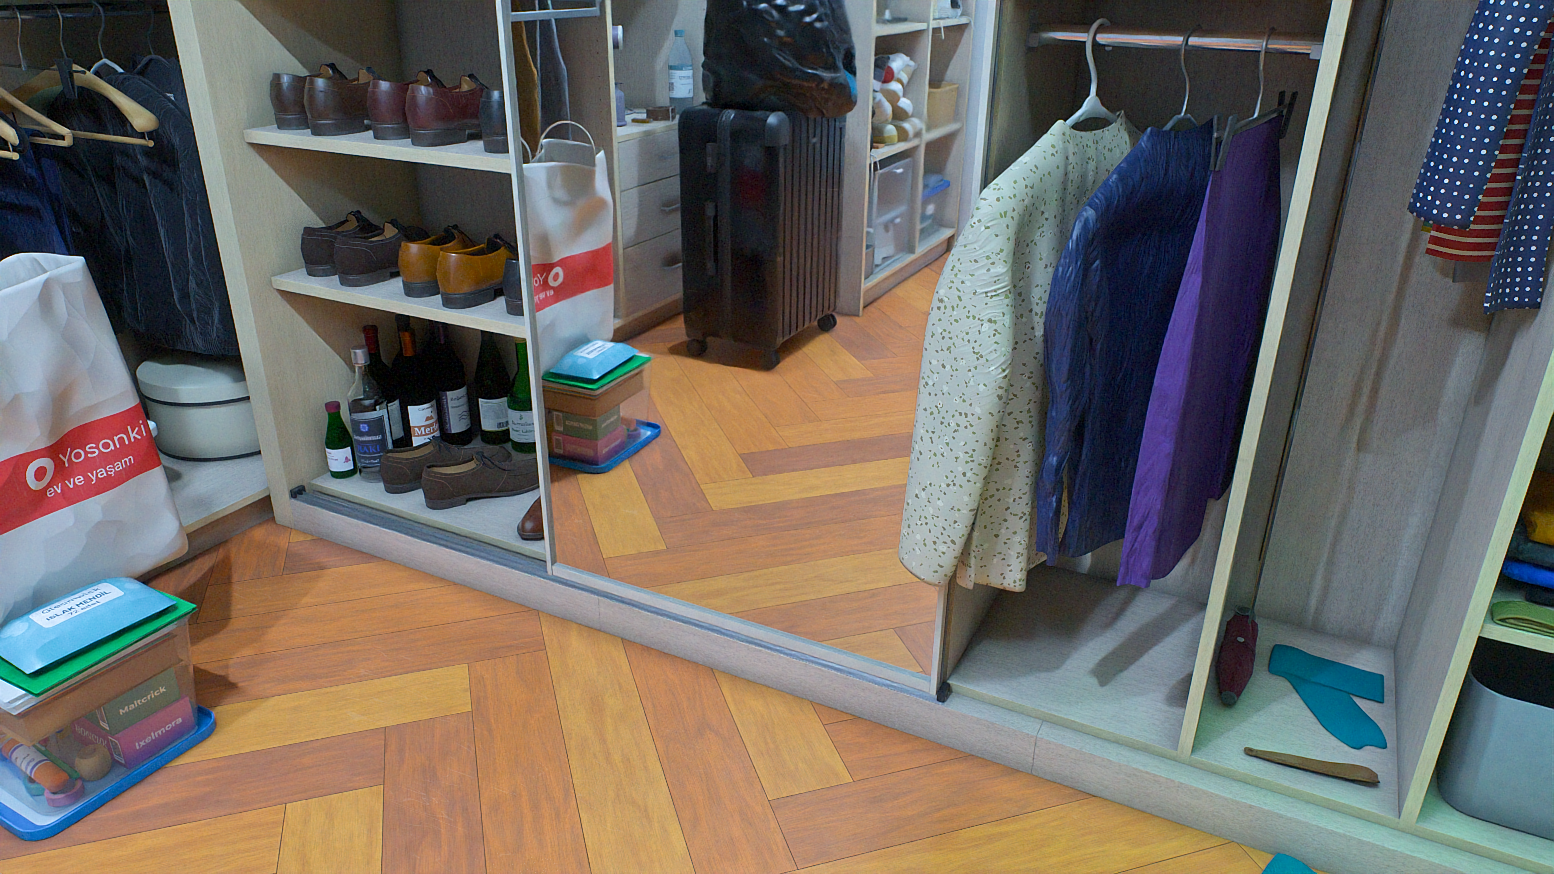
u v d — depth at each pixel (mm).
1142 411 1501
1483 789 1371
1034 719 1596
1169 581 1876
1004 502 1455
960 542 1399
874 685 1669
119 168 2083
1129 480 1536
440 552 2049
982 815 1514
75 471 1546
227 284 2054
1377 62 1160
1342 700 1610
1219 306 1358
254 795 1536
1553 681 1574
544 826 1487
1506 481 1206
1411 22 1427
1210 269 1250
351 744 1638
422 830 1478
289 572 2091
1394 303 1557
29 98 2064
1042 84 1465
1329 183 1540
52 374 1470
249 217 2006
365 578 2074
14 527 1483
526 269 1702
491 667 1818
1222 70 1551
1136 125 1632
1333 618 1766
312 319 2180
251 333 2075
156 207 2069
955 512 1381
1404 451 1623
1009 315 1281
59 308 1484
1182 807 1491
